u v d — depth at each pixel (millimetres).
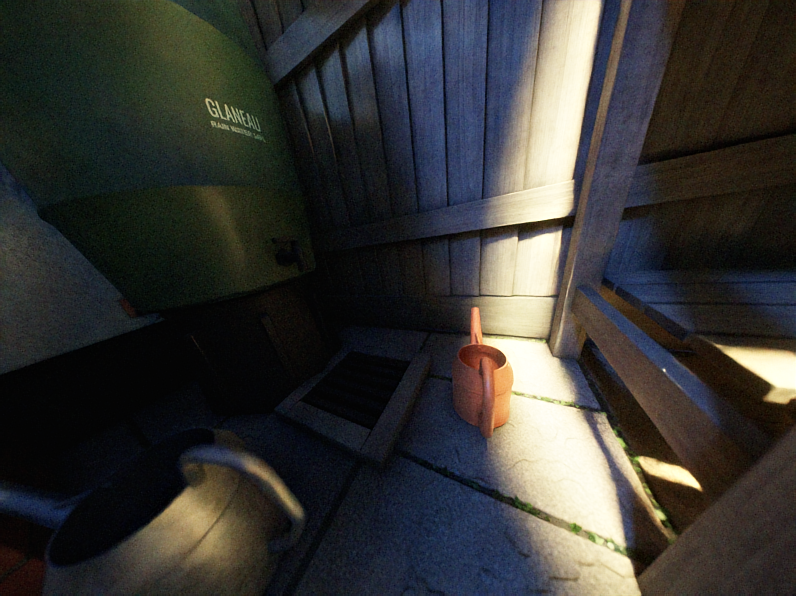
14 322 495
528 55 427
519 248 590
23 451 448
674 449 209
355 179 720
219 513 216
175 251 367
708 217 415
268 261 462
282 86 701
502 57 449
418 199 660
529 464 348
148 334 682
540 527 278
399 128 593
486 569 253
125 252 354
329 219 844
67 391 556
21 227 497
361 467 389
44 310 528
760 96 339
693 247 440
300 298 599
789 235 381
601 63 396
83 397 578
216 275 408
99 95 277
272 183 441
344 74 602
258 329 513
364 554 283
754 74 335
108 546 230
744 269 375
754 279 337
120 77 280
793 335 219
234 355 498
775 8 307
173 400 692
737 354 209
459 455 380
